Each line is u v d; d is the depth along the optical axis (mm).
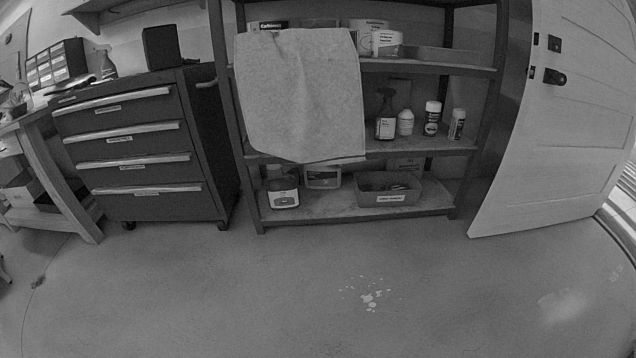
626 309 416
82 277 886
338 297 893
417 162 1377
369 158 995
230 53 1094
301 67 751
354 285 943
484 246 1074
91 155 882
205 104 947
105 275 925
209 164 978
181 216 1130
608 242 903
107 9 817
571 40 525
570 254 917
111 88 726
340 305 858
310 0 956
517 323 667
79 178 1431
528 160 836
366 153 980
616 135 765
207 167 970
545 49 559
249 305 859
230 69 746
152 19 922
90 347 547
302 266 1045
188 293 894
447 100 1312
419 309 813
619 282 618
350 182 1454
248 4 945
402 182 1357
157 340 670
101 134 799
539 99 675
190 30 994
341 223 1299
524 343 572
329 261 1067
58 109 729
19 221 998
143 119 816
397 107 1139
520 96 1295
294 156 930
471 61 809
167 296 868
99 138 839
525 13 941
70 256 998
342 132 914
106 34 917
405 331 733
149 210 1094
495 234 1119
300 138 902
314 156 946
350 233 1228
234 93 1226
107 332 647
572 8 422
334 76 784
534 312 689
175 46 751
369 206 1221
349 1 965
